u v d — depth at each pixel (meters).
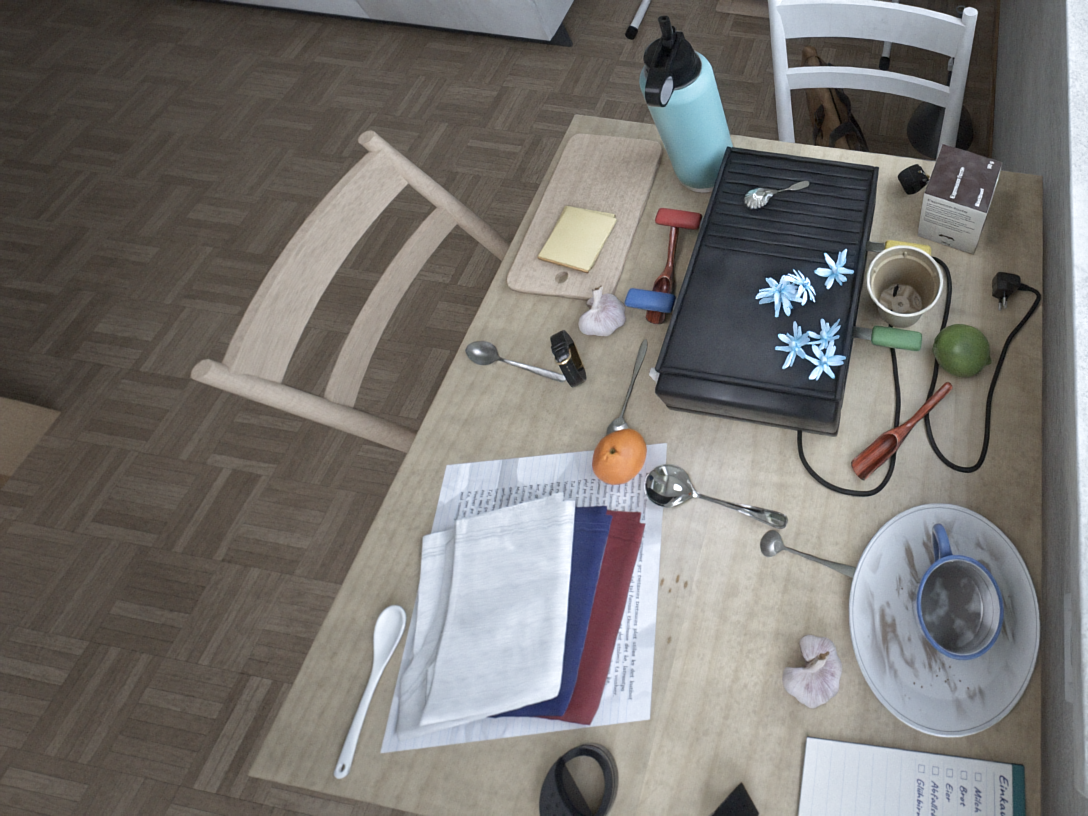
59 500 1.429
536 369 0.840
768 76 2.105
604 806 0.609
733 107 2.035
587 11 2.259
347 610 0.705
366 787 0.628
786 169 0.902
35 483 1.446
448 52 2.151
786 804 0.624
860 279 0.811
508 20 1.995
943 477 0.780
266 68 2.108
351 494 1.439
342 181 0.941
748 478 0.778
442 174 1.893
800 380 0.747
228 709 1.239
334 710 0.659
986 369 0.851
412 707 0.651
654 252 0.938
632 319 0.884
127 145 1.940
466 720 0.638
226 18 2.228
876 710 0.662
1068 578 0.682
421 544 0.739
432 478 0.776
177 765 1.195
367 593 0.713
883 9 1.147
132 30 2.194
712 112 0.869
